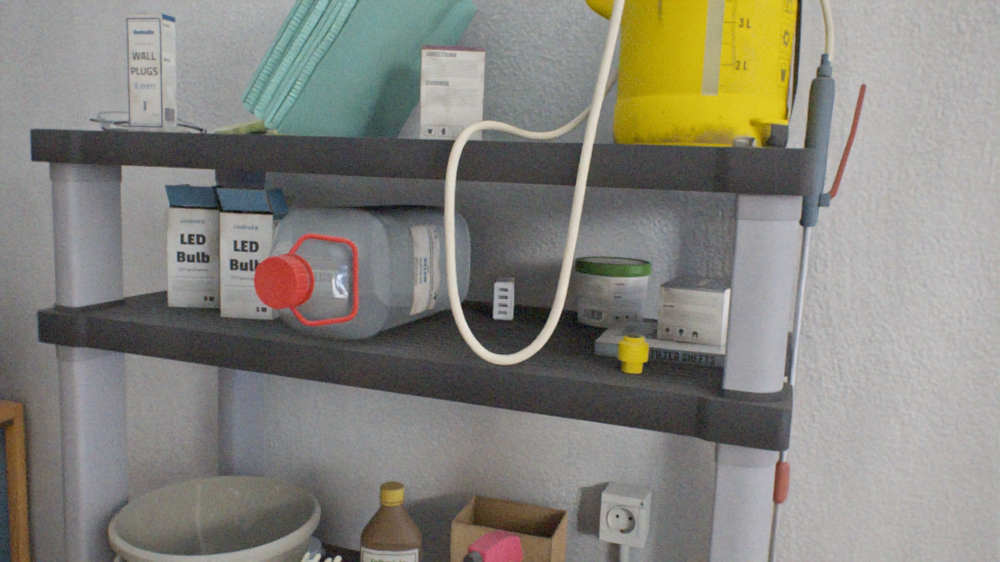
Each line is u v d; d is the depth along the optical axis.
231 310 1.002
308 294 0.819
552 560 1.113
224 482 1.164
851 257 1.064
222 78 1.375
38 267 1.579
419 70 1.130
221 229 0.989
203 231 1.049
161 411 1.512
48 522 1.651
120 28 1.439
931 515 1.066
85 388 1.014
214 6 1.362
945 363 1.039
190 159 0.898
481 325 1.021
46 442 1.624
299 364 0.879
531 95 1.188
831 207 1.065
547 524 1.208
